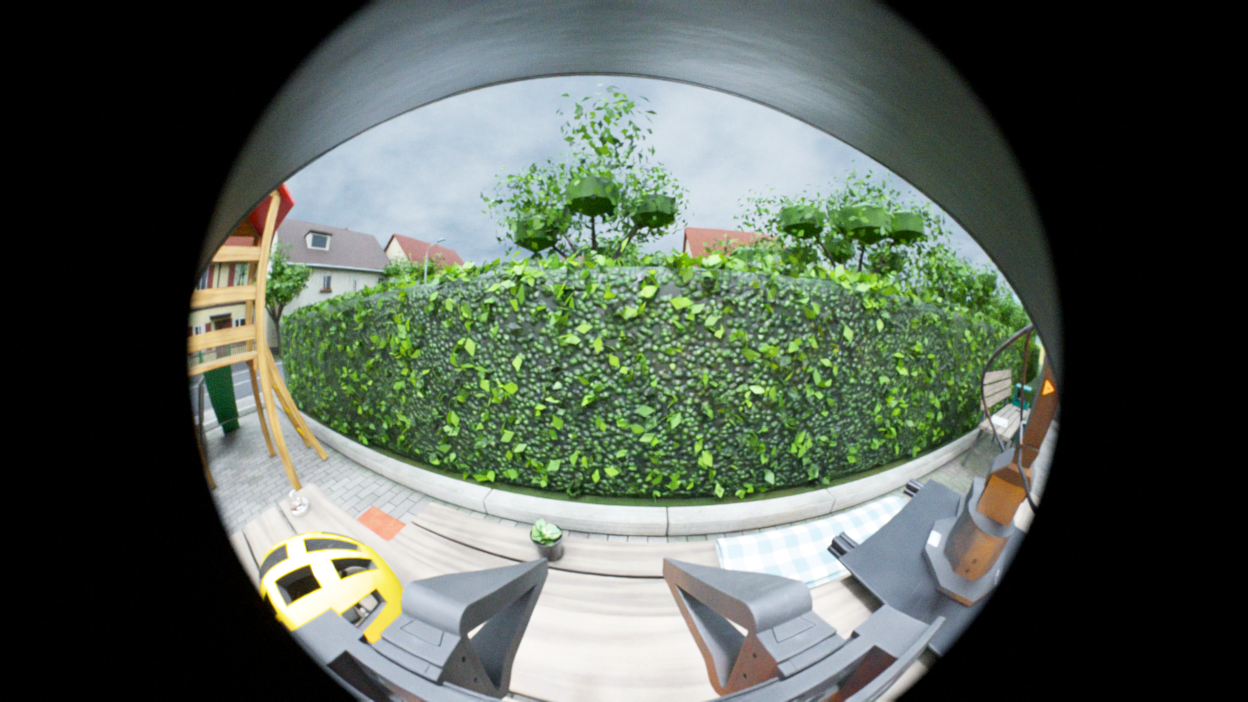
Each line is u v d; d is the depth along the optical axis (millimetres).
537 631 174
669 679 117
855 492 1038
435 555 467
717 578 65
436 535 543
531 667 122
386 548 218
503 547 570
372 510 885
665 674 125
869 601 129
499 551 552
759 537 567
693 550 596
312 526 155
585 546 619
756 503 1165
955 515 134
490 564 497
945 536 113
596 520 1124
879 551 180
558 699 87
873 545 196
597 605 421
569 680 114
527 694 85
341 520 216
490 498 1187
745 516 1082
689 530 1103
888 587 116
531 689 93
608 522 1120
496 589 52
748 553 522
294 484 603
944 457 953
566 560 559
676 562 93
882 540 195
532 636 165
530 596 73
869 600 130
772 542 536
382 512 909
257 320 434
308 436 959
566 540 636
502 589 55
